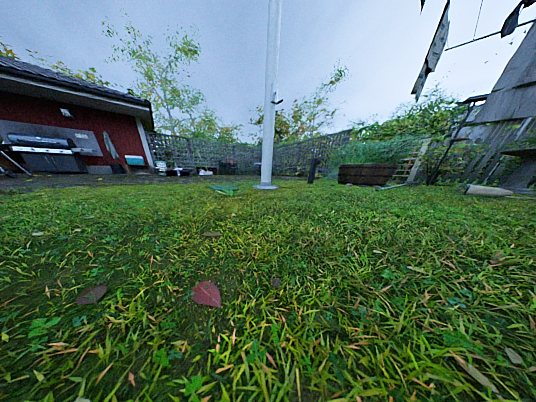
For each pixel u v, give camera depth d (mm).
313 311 178
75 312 177
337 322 172
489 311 176
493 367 129
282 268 266
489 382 117
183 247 329
